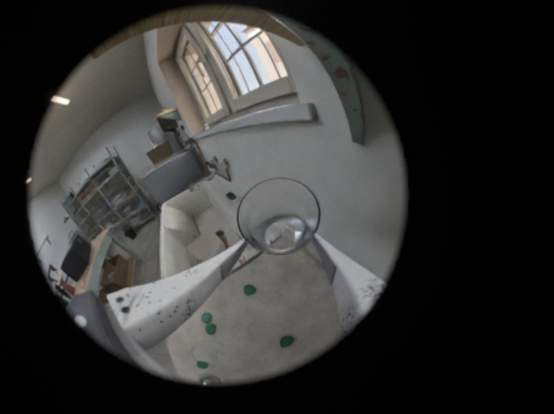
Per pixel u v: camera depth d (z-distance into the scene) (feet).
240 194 2.195
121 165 7.142
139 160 7.658
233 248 0.318
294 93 0.729
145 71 3.118
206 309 0.823
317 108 0.342
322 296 0.487
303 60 0.195
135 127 6.512
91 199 6.666
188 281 0.167
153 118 6.804
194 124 3.034
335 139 0.349
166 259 1.692
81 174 5.496
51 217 2.461
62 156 2.968
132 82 3.380
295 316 0.481
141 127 6.716
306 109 0.356
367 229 0.280
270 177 1.079
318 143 0.460
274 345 0.320
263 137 0.856
